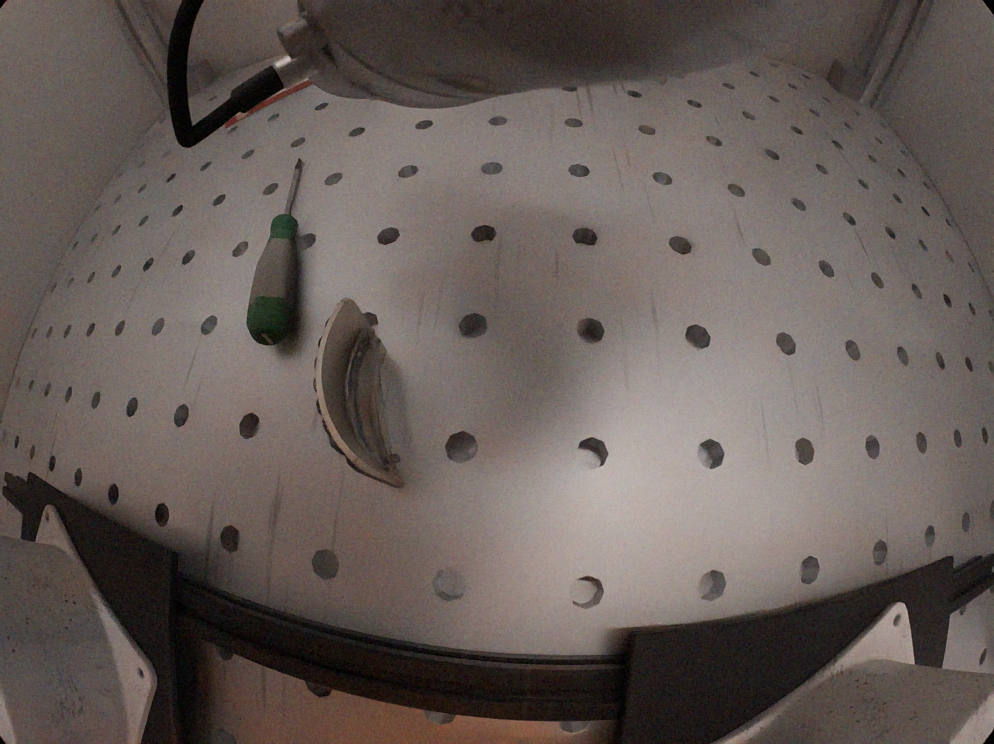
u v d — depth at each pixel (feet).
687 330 0.568
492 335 0.567
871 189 0.683
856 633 0.284
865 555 0.390
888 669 0.201
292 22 0.196
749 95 0.834
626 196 0.661
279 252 0.584
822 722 0.191
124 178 0.941
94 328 0.659
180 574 0.432
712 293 0.574
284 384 0.559
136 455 0.526
